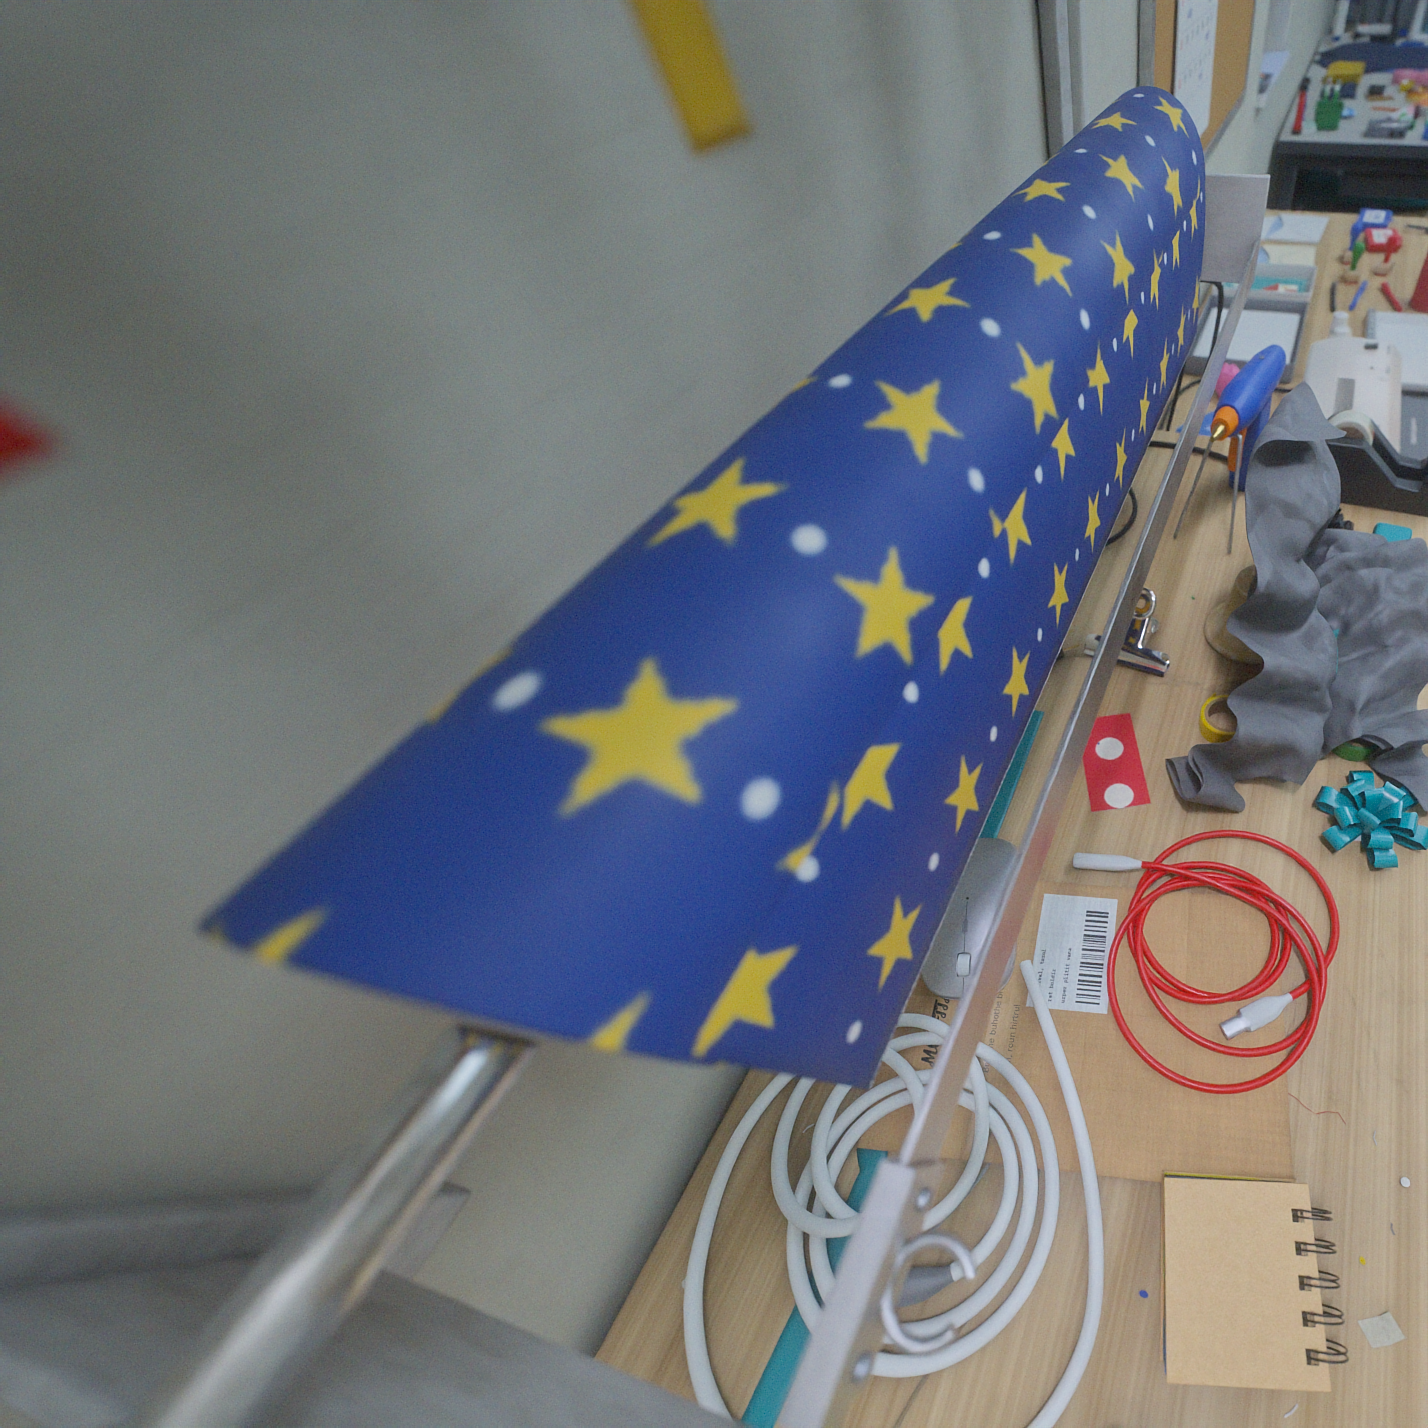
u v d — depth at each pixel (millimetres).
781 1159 298
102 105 108
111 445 116
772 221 244
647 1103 281
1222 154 1128
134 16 109
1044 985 346
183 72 115
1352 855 389
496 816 99
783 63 234
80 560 116
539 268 174
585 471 197
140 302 116
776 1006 137
